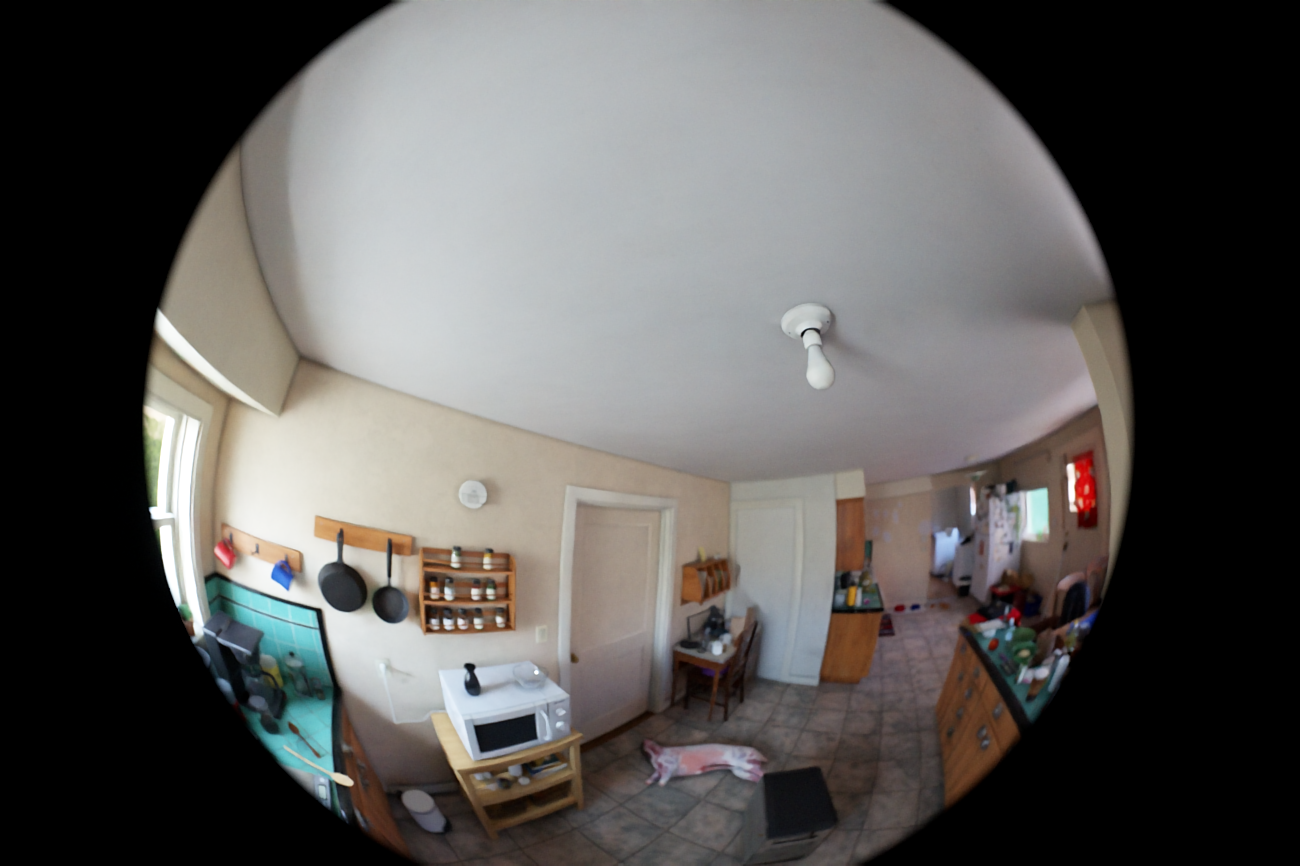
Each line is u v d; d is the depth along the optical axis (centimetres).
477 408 113.1
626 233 35.6
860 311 43.3
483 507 117.4
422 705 59.0
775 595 238.0
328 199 14.9
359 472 76.2
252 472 33.8
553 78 12.2
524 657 109.0
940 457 175.0
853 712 103.4
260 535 31.4
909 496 331.6
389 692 50.8
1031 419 61.1
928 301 33.6
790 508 258.3
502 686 75.6
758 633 221.9
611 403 101.9
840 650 173.4
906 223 21.5
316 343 51.6
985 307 25.8
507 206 29.3
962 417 82.2
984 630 44.9
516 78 11.1
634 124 19.0
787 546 248.0
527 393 95.8
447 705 60.8
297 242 17.8
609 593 172.9
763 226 31.4
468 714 50.9
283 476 47.0
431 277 40.3
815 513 239.1
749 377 76.6
